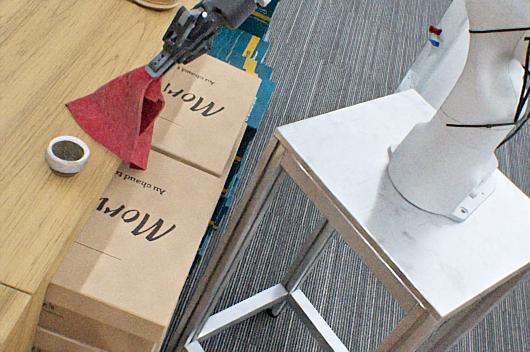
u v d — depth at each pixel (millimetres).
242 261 2037
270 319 1929
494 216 1213
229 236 1364
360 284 2138
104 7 1281
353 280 2140
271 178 1220
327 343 1774
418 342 1059
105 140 1032
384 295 2142
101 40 1212
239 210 1315
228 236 1365
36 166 970
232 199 2197
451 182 1124
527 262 1157
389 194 1155
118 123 1018
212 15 937
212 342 1814
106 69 1164
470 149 1079
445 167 1110
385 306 2112
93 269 968
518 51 974
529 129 3145
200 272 1956
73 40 1185
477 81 1023
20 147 984
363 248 1093
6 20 1160
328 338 1779
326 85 2831
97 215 1035
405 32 3381
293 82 2763
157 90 963
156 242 1038
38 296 877
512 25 963
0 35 1129
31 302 849
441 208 1156
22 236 885
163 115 1240
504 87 1028
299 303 1824
